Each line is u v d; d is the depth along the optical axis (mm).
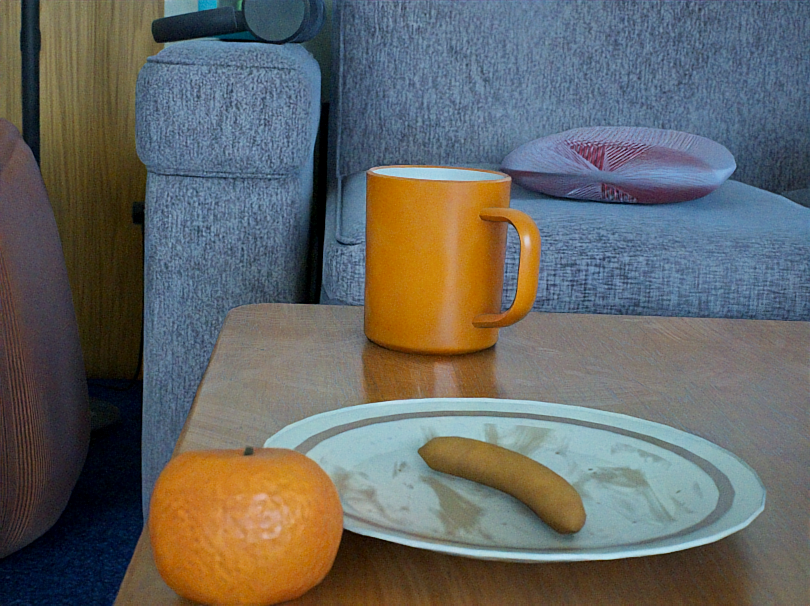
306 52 1804
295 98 1385
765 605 444
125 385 2344
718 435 633
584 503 518
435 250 746
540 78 1783
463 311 756
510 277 1193
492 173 796
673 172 1270
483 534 481
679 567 473
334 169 1815
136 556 463
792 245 1226
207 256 1420
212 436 597
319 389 681
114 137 2302
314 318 844
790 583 463
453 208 741
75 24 2264
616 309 1204
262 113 1375
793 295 1207
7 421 1453
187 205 1409
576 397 688
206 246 1418
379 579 451
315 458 529
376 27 1768
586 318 880
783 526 518
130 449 2001
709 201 1418
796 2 1779
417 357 756
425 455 546
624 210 1273
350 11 1769
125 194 2321
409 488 526
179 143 1377
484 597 441
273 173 1402
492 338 776
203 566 410
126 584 440
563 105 1791
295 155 1398
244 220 1414
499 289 774
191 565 411
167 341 1436
